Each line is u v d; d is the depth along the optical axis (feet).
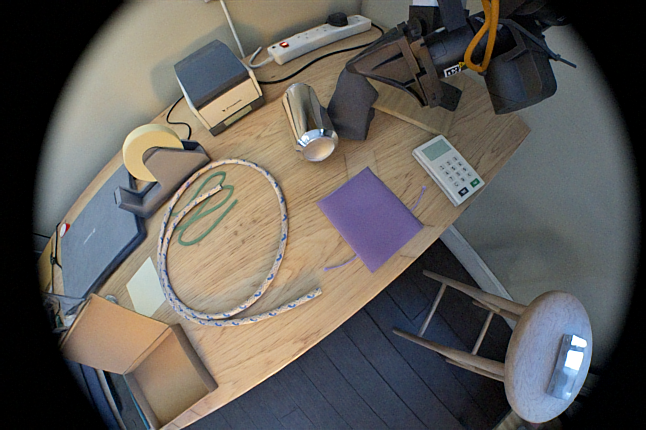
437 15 0.571
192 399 0.623
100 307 0.454
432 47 0.541
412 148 0.958
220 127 1.022
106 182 0.940
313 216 0.868
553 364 0.809
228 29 1.088
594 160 0.776
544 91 0.382
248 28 1.173
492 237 2.184
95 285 0.758
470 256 2.759
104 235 0.817
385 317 2.924
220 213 0.893
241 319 0.724
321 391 2.606
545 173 1.186
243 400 2.555
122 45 0.678
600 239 0.934
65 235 0.840
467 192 0.822
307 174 0.933
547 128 0.987
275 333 0.726
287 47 1.162
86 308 0.387
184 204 0.920
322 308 0.751
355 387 2.610
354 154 0.957
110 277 0.808
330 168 0.938
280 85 1.156
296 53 1.213
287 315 0.746
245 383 0.662
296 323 0.736
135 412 0.556
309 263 0.807
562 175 1.056
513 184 1.533
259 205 0.895
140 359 0.641
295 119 0.793
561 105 0.809
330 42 1.288
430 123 0.965
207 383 0.619
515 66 0.416
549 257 1.514
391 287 3.060
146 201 0.845
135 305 0.760
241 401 2.548
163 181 0.840
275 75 1.197
